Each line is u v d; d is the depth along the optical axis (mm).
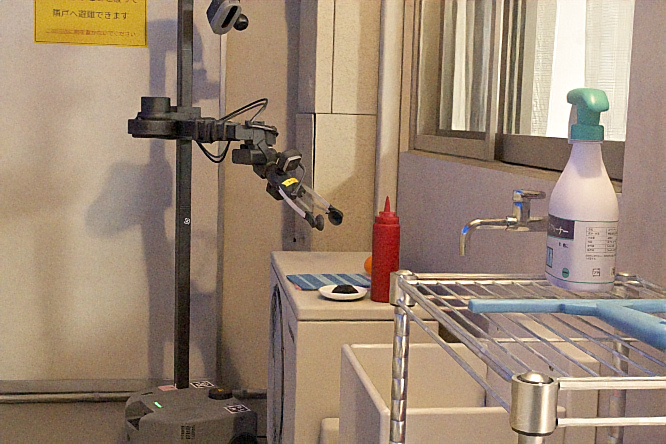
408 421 1234
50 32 2952
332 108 2613
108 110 3008
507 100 1874
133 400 2640
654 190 1125
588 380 639
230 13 2607
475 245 1858
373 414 1282
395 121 2578
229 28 2601
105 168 3028
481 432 1251
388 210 1799
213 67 3039
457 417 1244
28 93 2966
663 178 1103
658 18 1120
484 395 1624
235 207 3111
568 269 952
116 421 2927
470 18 2053
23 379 3073
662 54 1109
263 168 2307
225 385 3180
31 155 2990
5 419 2914
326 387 1768
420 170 2337
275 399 2175
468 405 1621
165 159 3053
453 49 2190
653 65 1131
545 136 1649
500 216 1705
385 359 1589
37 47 2953
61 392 3102
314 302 1782
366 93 2620
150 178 3053
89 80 2988
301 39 2972
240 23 2601
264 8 3045
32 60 2955
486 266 1784
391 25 2544
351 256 2390
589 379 639
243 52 3053
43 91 2971
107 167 3029
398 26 2547
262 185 3115
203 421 2496
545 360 695
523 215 1402
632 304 840
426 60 2543
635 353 1168
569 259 950
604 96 949
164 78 3021
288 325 1910
